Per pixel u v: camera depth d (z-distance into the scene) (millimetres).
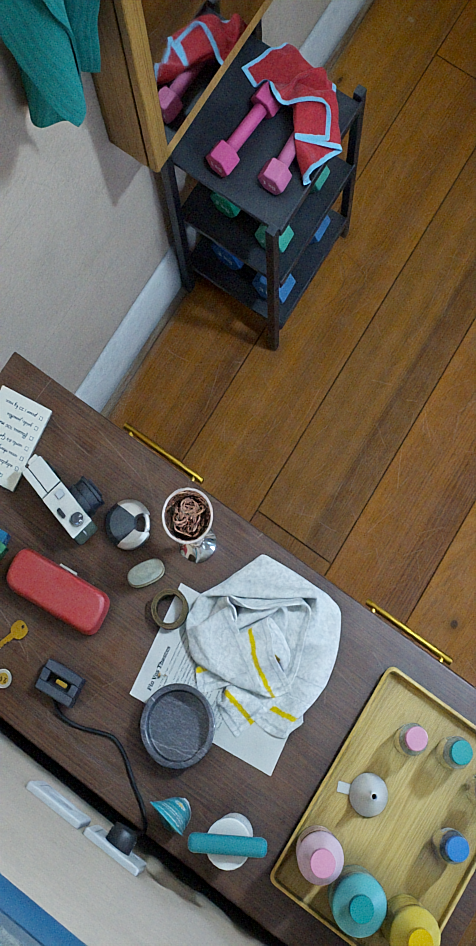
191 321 2518
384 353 2481
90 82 1660
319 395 2466
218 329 2511
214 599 1584
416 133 2597
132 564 1607
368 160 2587
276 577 1569
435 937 1323
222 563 1602
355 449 2435
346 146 2597
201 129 2023
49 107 1475
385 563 2377
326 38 2552
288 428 2452
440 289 2508
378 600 2360
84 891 1052
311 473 2428
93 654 1581
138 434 1752
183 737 1538
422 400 2453
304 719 1548
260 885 1502
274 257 2033
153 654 1576
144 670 1572
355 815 1512
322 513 2407
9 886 777
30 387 1674
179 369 2494
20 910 765
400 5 2674
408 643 1565
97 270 2073
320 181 2185
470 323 2487
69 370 2213
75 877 1080
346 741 1516
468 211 2547
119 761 1547
